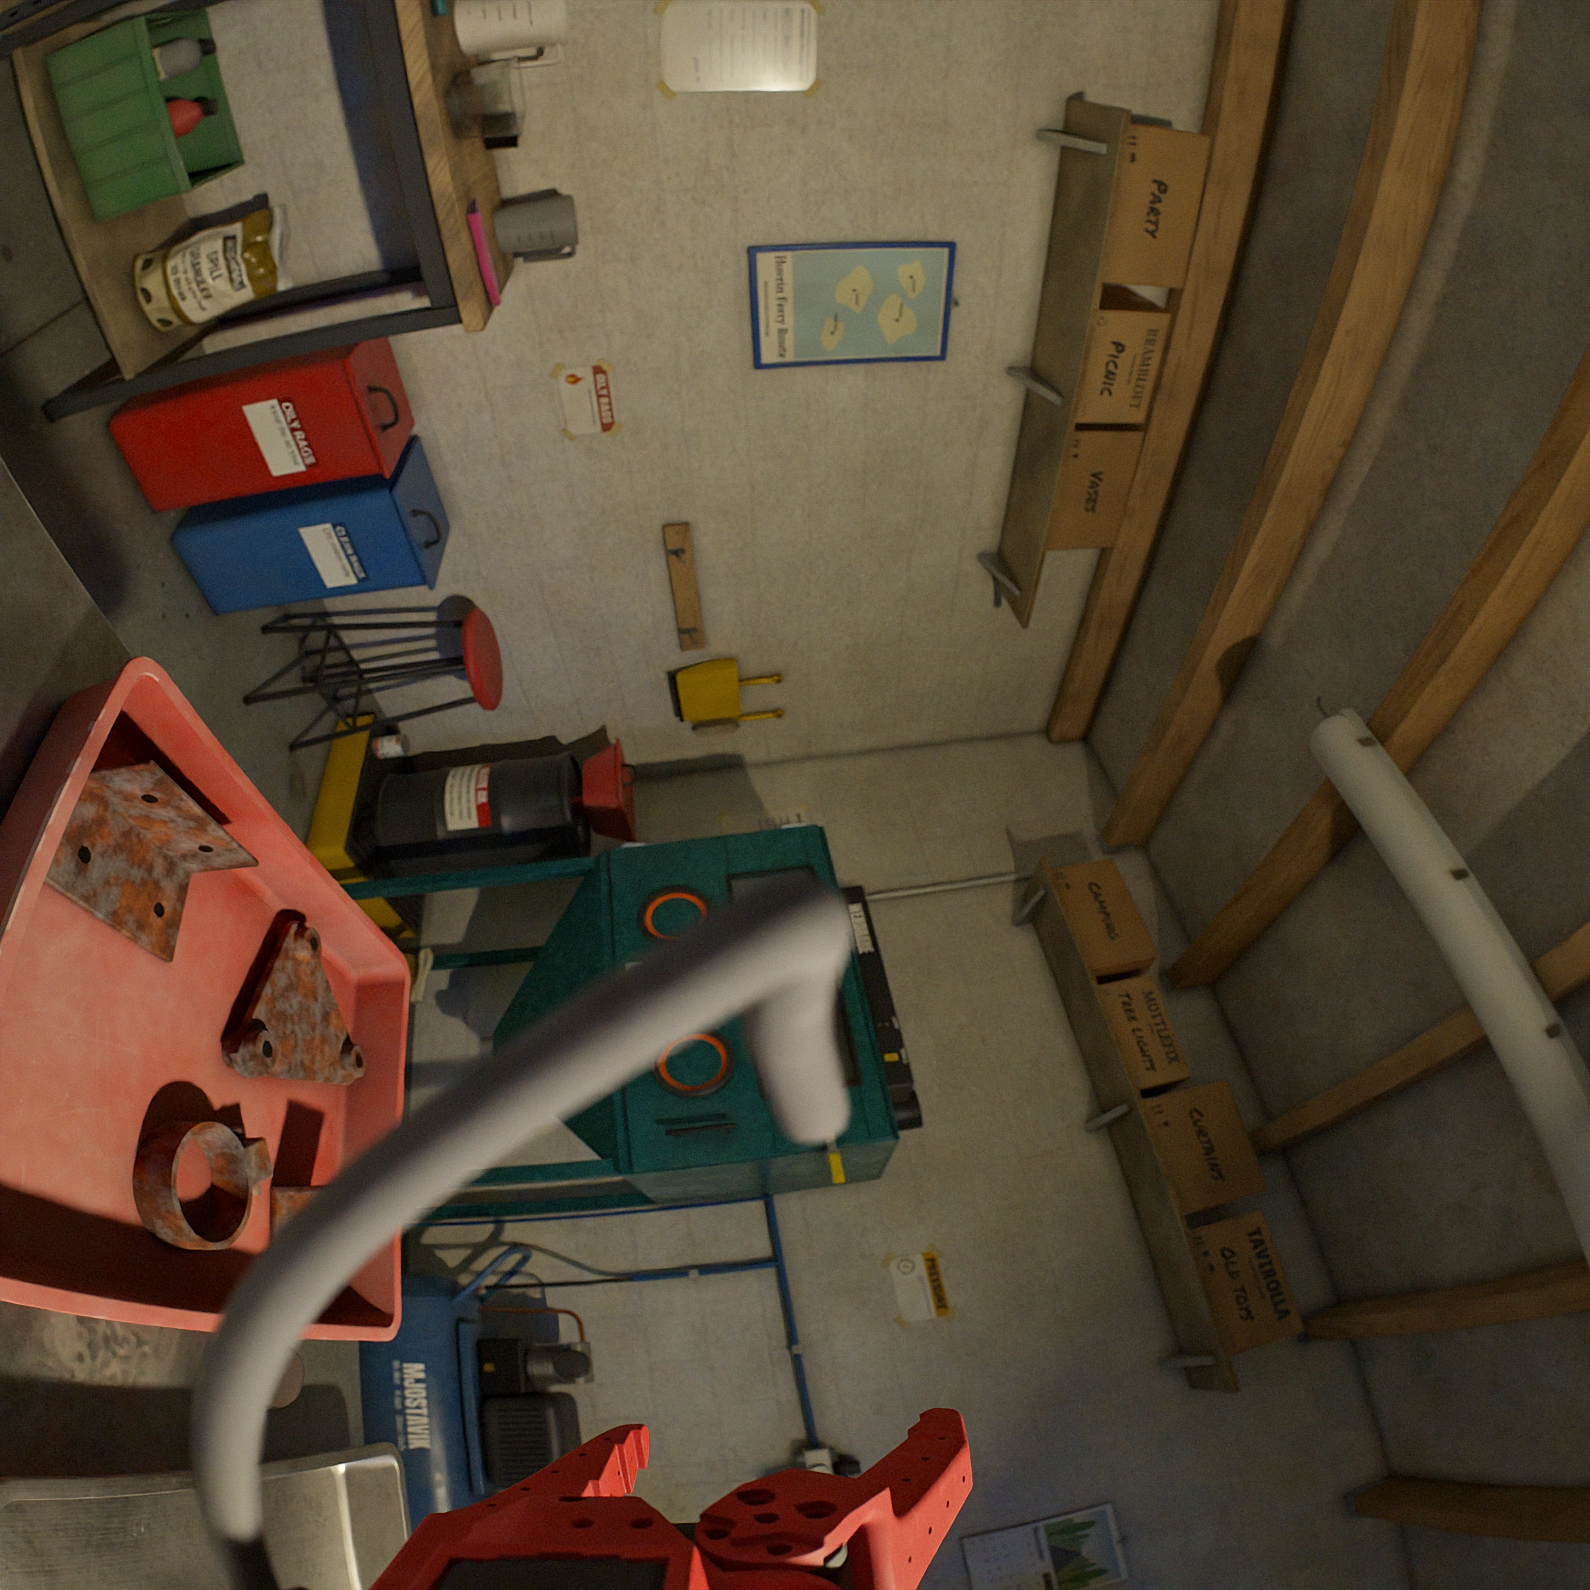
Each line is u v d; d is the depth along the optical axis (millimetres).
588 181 1451
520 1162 2153
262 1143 368
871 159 1489
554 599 2373
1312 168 1332
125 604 1470
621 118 1349
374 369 1540
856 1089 1715
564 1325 1846
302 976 470
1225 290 1741
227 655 1886
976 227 1642
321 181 1322
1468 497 1258
